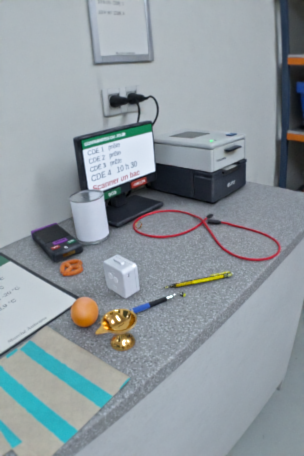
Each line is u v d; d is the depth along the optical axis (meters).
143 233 0.795
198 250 0.714
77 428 0.349
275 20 1.549
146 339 0.486
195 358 0.573
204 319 0.515
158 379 0.438
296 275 0.937
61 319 0.540
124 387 0.406
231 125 1.450
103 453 0.443
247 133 1.576
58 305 0.570
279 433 1.134
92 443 0.416
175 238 0.772
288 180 2.150
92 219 0.750
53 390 0.400
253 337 0.787
